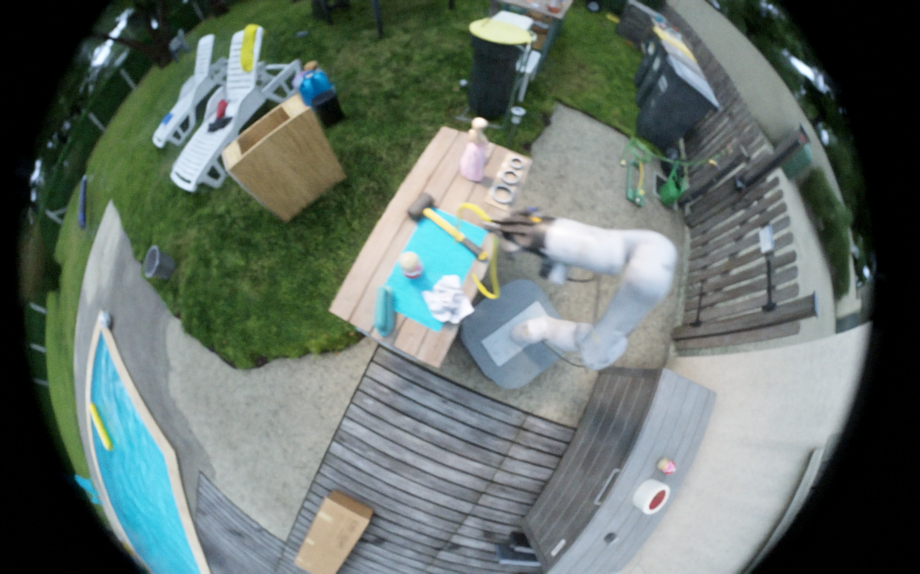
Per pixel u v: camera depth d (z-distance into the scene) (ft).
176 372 4.570
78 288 4.904
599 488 2.753
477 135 2.527
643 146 6.558
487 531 3.849
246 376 4.729
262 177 4.223
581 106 6.991
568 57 7.940
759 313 2.443
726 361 2.958
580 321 5.162
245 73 5.325
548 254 1.404
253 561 2.883
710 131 4.922
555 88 7.101
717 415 2.565
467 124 6.552
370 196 5.795
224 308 5.159
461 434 4.542
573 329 2.277
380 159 6.223
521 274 5.432
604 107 6.938
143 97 10.191
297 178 4.951
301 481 4.107
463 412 4.666
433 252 3.008
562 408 4.673
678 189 5.608
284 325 5.105
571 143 6.457
